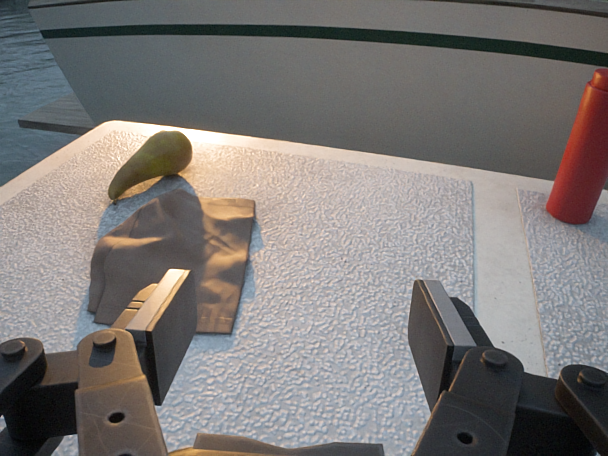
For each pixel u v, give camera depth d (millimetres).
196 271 439
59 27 2070
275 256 464
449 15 1409
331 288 424
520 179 601
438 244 479
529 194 566
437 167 628
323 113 1959
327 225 509
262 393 330
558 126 1589
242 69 1905
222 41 1819
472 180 598
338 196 561
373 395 328
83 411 66
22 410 86
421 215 526
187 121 2342
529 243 480
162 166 571
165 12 1797
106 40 2037
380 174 608
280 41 1723
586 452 80
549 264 450
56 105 3078
